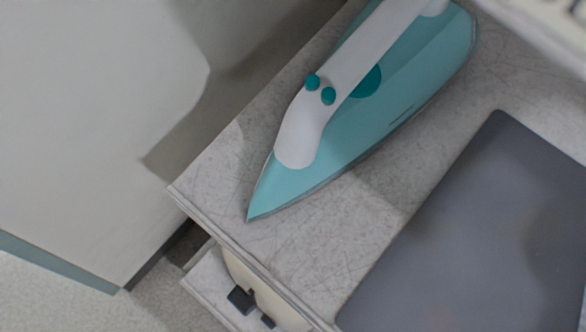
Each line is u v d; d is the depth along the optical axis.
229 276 0.919
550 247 0.589
